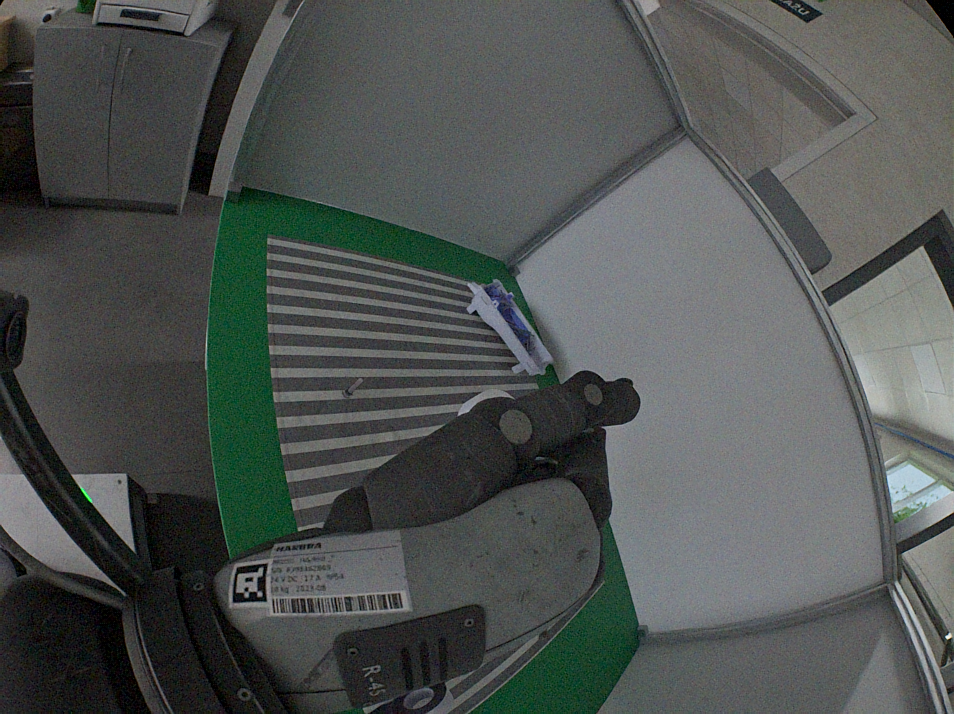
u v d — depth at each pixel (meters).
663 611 0.694
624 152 0.711
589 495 0.100
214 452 0.333
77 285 0.663
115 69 0.375
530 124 0.590
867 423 0.366
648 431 0.778
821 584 0.399
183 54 0.488
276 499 0.363
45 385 0.514
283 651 0.054
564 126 0.608
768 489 0.545
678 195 0.686
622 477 0.825
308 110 0.426
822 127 1.469
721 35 0.642
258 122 0.386
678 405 0.722
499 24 0.363
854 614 0.285
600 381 0.137
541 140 0.638
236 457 0.350
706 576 0.627
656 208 0.735
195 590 0.056
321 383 0.476
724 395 0.639
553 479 0.104
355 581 0.066
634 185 0.771
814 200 0.514
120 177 0.712
